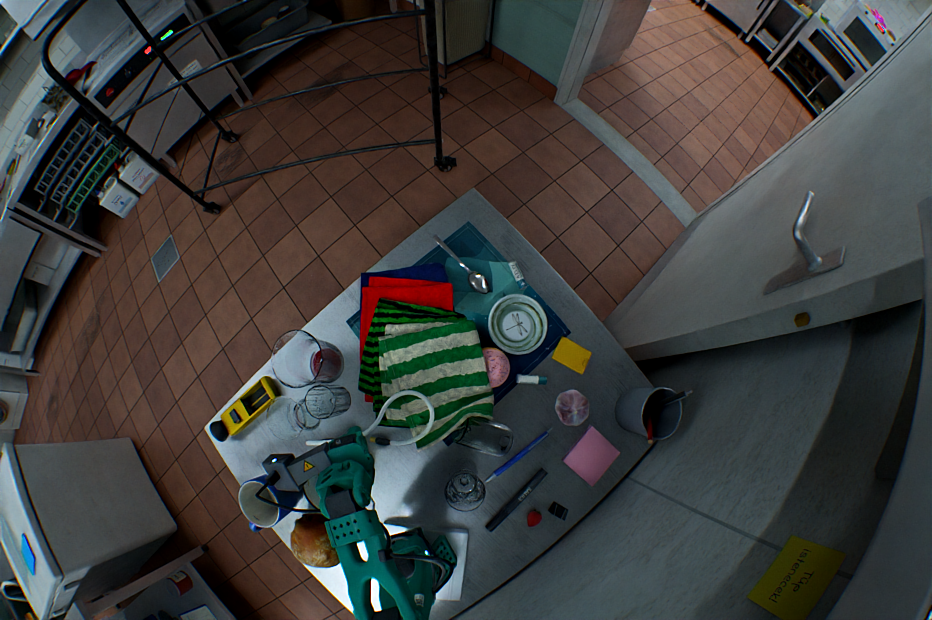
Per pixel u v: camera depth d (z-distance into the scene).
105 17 0.563
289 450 0.510
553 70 1.340
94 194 1.377
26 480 0.391
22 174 0.513
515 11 1.173
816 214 0.325
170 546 1.077
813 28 0.995
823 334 0.311
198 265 1.341
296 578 1.097
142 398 1.217
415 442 0.483
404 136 1.459
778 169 0.646
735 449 0.348
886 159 0.162
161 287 1.321
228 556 1.096
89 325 1.277
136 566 0.915
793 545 0.160
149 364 1.249
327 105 1.505
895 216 0.134
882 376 0.164
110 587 0.759
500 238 0.579
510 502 0.491
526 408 0.529
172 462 1.168
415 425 0.495
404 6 1.642
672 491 0.398
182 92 1.118
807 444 0.232
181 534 1.098
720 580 0.206
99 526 0.641
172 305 1.305
